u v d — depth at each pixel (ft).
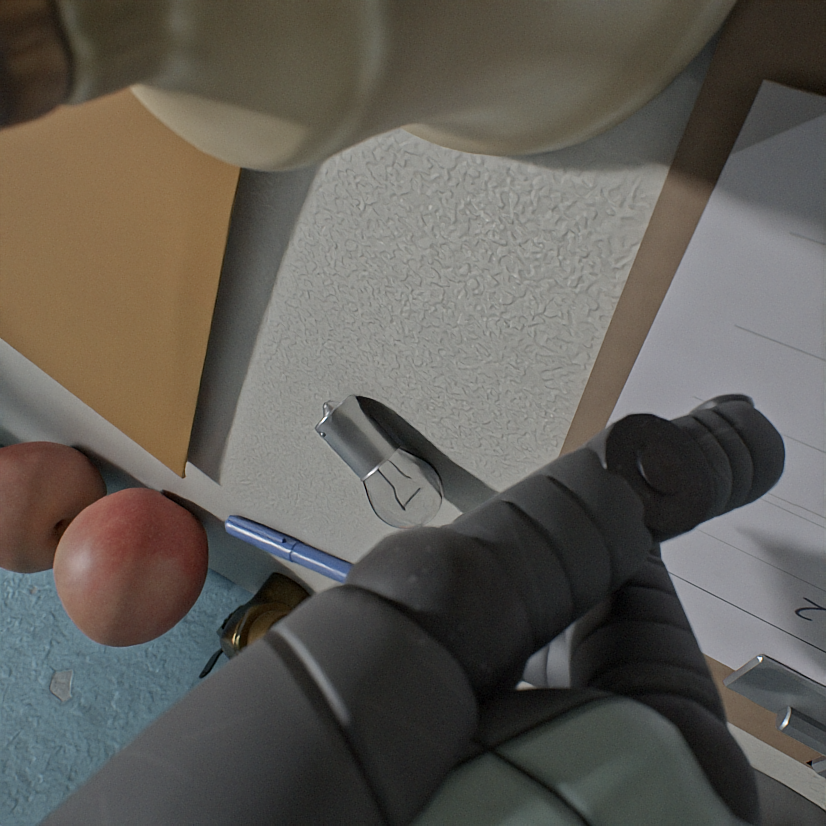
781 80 0.283
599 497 0.258
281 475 0.883
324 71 0.185
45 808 1.166
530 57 0.251
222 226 0.529
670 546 0.534
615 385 0.451
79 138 0.542
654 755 0.188
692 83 0.311
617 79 0.286
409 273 0.496
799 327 0.349
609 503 0.257
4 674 1.329
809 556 0.461
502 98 0.278
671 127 0.329
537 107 0.296
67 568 1.066
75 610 1.051
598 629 0.270
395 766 0.172
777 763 0.712
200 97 0.200
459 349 0.525
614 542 0.252
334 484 0.816
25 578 1.471
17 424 1.459
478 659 0.209
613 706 0.208
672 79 0.294
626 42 0.267
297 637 0.201
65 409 1.193
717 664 0.622
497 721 0.203
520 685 0.949
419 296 0.507
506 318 0.475
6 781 1.197
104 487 1.302
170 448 0.946
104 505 1.120
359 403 0.637
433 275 0.484
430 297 0.502
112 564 1.048
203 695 0.190
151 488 1.250
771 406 0.393
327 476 0.811
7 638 1.379
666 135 0.333
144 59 0.175
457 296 0.486
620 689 0.233
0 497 1.152
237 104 0.199
